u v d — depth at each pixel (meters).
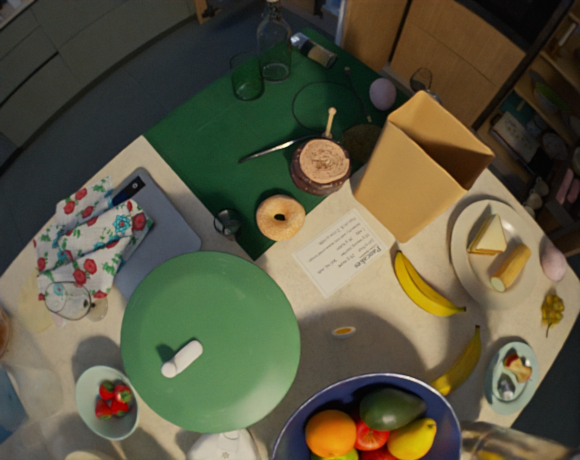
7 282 0.560
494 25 1.012
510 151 1.551
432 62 1.466
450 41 1.273
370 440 0.435
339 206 0.614
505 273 0.540
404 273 0.550
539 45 0.934
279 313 0.421
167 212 0.586
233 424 0.382
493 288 0.568
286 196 0.593
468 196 0.627
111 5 1.371
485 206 0.600
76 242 0.563
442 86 1.540
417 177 0.415
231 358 0.398
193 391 0.386
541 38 0.899
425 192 0.425
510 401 0.503
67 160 1.668
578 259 1.547
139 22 1.629
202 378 0.390
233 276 0.430
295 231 0.579
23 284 0.560
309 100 0.679
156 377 0.389
